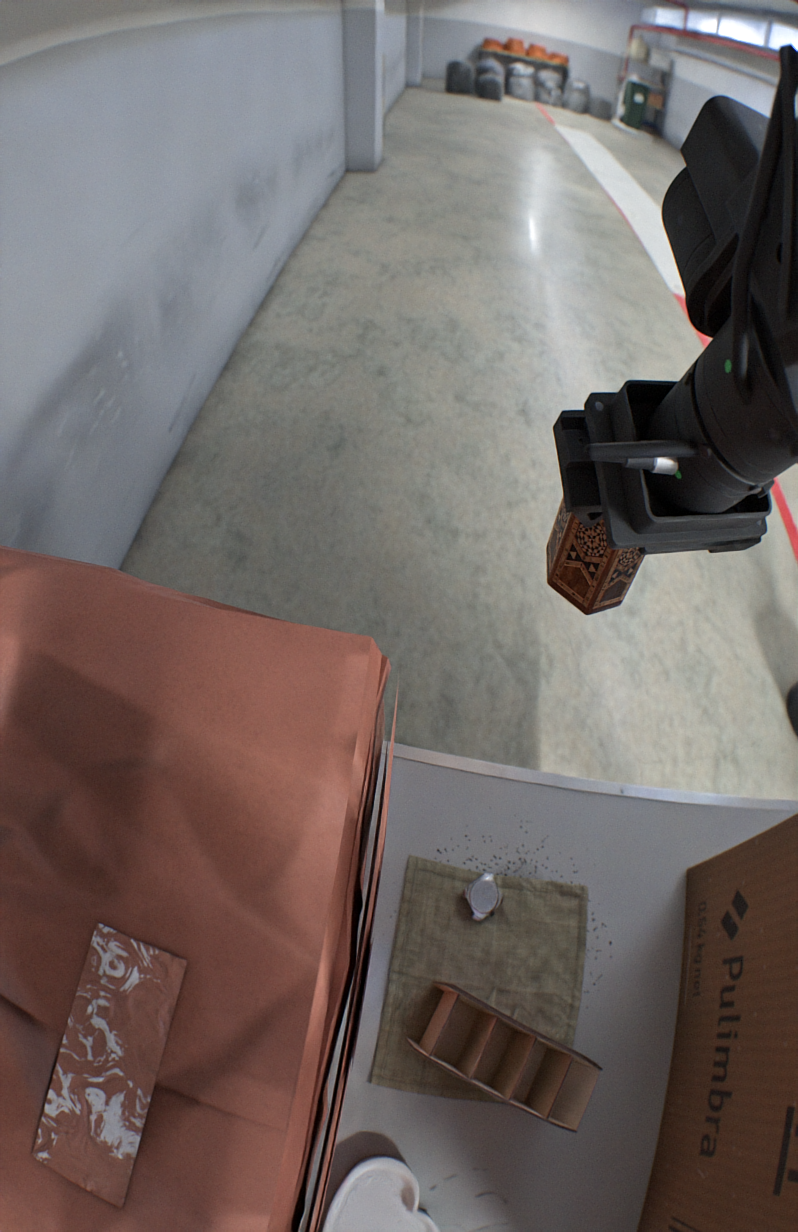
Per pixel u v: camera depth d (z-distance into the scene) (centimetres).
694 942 37.2
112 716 23.1
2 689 24.0
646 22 590.9
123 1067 14.7
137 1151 12.9
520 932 43.0
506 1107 33.9
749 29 306.3
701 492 17.8
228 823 20.4
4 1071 14.1
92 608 26.7
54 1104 13.5
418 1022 39.4
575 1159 29.5
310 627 25.3
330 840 19.8
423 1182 30.7
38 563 28.7
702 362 15.6
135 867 19.3
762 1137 16.9
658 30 562.1
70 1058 14.7
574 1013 37.7
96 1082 14.3
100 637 25.7
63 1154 12.4
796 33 227.6
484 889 45.2
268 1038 15.6
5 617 26.6
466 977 41.3
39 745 22.3
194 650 25.0
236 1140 13.4
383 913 45.6
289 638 25.1
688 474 17.9
